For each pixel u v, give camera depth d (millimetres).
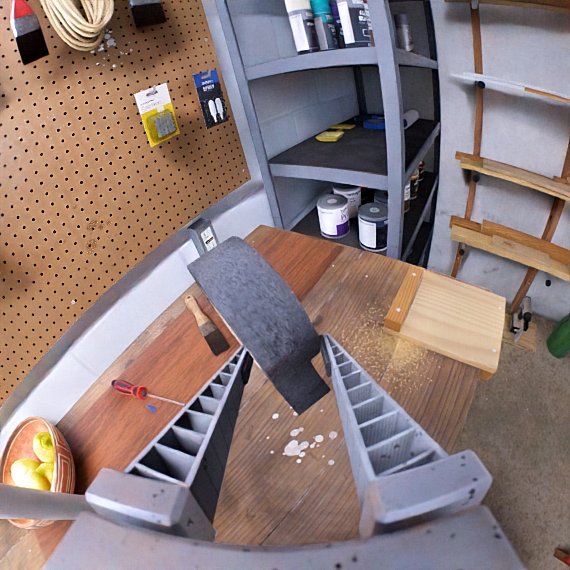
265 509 312
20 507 92
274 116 808
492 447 829
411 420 60
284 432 413
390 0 676
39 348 406
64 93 303
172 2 357
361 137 866
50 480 281
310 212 1107
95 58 314
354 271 664
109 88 373
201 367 542
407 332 485
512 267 1230
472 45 649
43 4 159
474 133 901
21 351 367
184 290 753
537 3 274
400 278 614
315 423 415
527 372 1017
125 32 328
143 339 635
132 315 628
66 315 456
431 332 469
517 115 730
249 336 110
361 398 85
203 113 543
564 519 376
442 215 1396
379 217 768
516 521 502
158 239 614
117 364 586
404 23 622
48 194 360
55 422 460
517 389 980
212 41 497
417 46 821
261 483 348
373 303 579
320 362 504
